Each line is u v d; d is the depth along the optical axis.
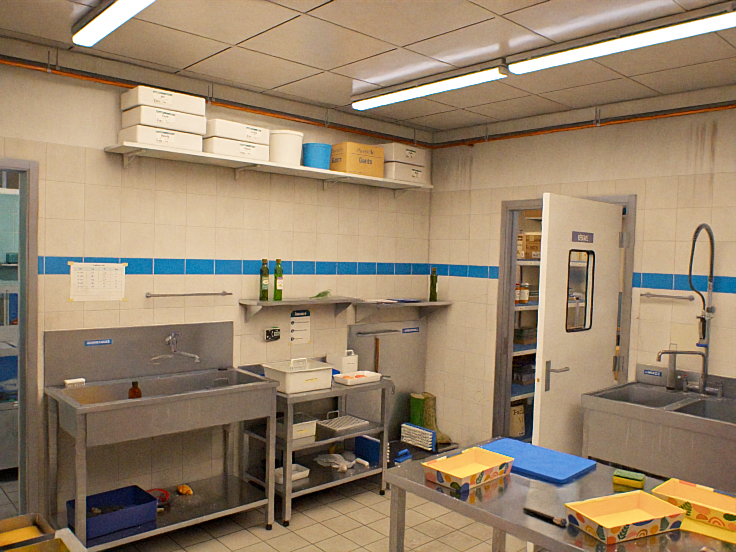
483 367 4.815
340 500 4.130
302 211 4.338
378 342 4.853
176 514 3.358
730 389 3.486
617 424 3.306
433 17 2.672
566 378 3.567
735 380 3.466
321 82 3.760
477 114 4.463
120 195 3.484
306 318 4.409
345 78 3.659
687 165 3.668
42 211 3.214
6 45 3.055
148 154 3.487
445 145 4.945
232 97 3.922
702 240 3.609
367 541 3.545
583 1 2.446
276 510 3.934
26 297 3.181
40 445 3.266
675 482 1.997
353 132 4.473
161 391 3.590
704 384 3.522
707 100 3.579
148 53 3.279
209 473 3.956
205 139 3.616
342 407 4.684
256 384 3.507
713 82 3.458
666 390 3.664
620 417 3.294
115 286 3.491
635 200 3.897
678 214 3.711
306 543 3.496
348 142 4.246
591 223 3.672
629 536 1.663
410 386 5.158
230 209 3.958
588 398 3.409
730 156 3.490
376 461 4.474
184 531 3.590
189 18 2.762
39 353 3.241
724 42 2.818
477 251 4.852
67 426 3.080
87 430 2.899
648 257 3.850
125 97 3.378
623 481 2.081
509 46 3.006
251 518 3.802
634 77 3.430
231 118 3.926
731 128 3.484
